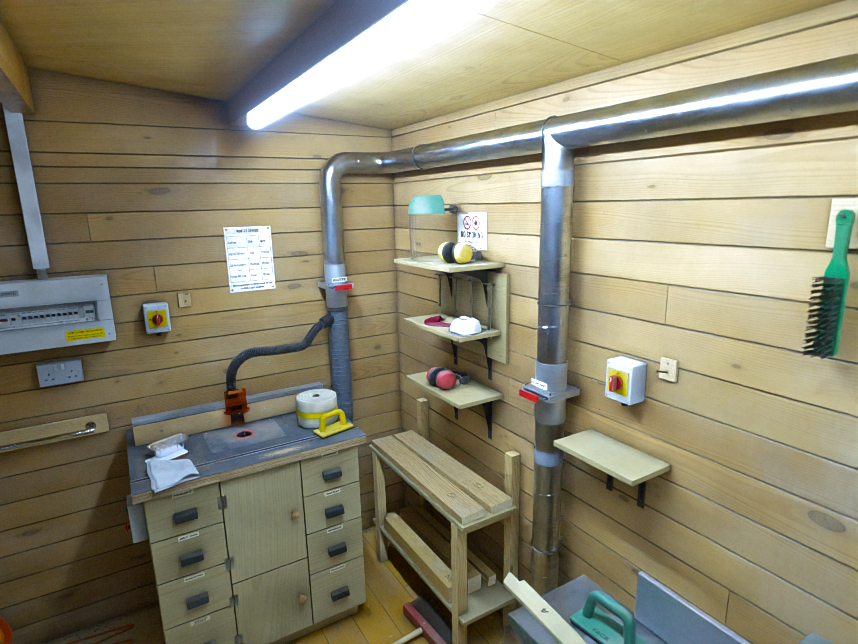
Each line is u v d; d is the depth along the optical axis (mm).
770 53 1158
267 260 2478
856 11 1021
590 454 1586
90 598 2350
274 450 2059
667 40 1290
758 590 1342
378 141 2655
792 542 1255
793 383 1206
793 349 1197
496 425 2232
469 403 2074
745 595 1374
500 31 1301
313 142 2490
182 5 1266
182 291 2316
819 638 1139
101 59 1759
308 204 2531
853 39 1030
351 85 1883
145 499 1784
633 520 1662
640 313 1537
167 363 2338
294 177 2474
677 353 1451
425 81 1774
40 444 2132
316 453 2080
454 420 2523
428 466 2382
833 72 961
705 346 1378
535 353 1957
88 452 2242
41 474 2168
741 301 1283
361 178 2644
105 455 2280
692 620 1106
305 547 2154
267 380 2584
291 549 2123
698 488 1450
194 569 1934
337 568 2251
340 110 2300
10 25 1484
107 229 2132
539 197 1831
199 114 2226
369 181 2669
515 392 2091
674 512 1527
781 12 1102
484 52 1457
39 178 1991
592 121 1436
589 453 1592
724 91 1131
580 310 1737
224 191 2330
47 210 2021
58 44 1628
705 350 1380
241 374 2514
